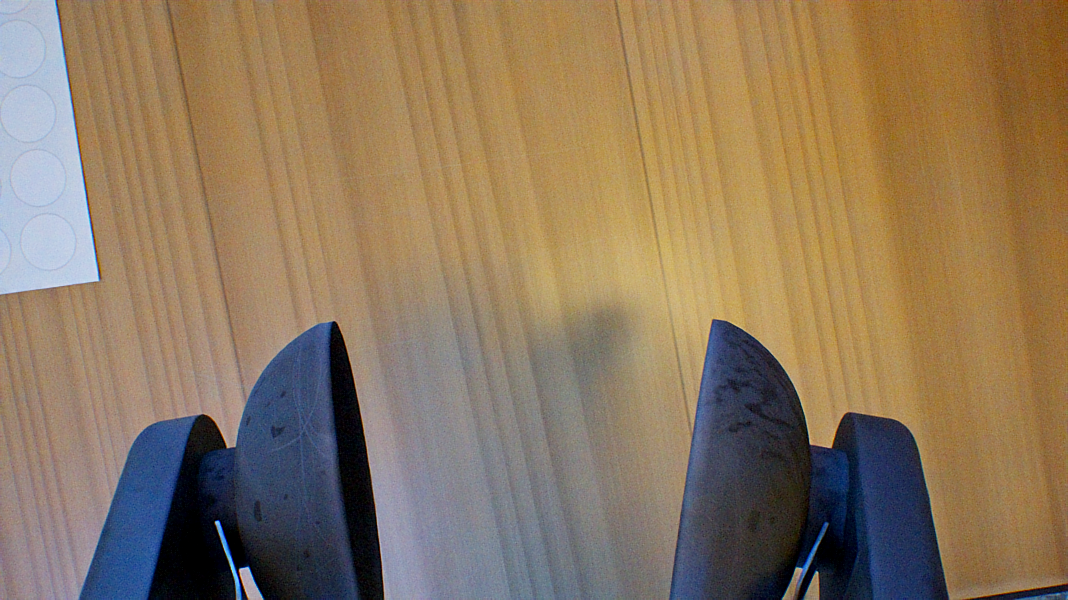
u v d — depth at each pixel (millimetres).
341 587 68
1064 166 233
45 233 247
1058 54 231
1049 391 236
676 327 240
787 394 76
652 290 240
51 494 252
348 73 241
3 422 252
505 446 244
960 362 237
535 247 241
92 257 247
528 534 245
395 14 240
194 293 247
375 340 245
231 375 247
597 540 244
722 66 236
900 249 236
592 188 240
